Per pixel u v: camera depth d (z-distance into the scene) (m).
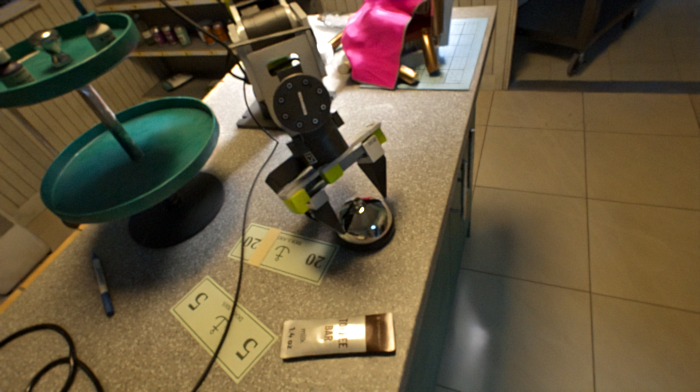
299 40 0.404
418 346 0.735
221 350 0.465
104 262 0.607
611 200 1.614
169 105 0.659
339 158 0.462
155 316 0.518
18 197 2.238
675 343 1.213
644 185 1.632
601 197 1.633
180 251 0.591
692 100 1.917
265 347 0.457
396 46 0.757
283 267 0.532
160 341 0.491
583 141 1.871
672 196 1.570
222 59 2.775
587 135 1.894
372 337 0.428
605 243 1.487
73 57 0.476
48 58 0.492
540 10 2.441
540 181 1.756
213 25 2.352
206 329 0.489
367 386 0.405
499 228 1.628
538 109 2.097
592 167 1.752
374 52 0.791
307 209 0.451
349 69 0.799
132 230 0.633
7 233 1.871
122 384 0.461
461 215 0.824
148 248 0.609
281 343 0.457
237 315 0.494
